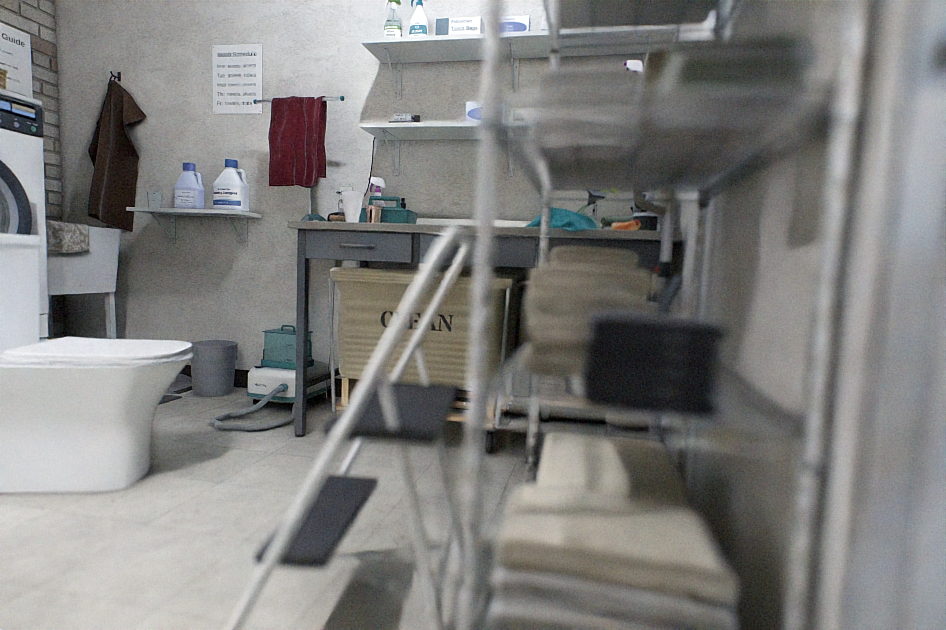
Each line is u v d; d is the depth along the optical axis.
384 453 2.188
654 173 1.319
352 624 1.163
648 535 0.904
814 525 0.678
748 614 0.999
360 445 1.341
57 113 3.307
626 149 1.022
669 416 0.728
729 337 1.245
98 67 3.232
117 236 3.009
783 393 0.882
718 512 1.252
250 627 1.143
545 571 0.869
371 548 1.467
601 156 1.105
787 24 0.992
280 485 1.844
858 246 0.628
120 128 3.215
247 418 2.582
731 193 1.317
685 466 1.540
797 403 0.822
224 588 1.271
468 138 2.777
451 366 2.215
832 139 0.649
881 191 0.592
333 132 2.950
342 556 1.422
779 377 0.905
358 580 1.320
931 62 0.568
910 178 0.580
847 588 0.629
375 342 2.262
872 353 0.605
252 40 3.011
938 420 0.580
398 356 2.251
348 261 2.988
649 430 1.732
